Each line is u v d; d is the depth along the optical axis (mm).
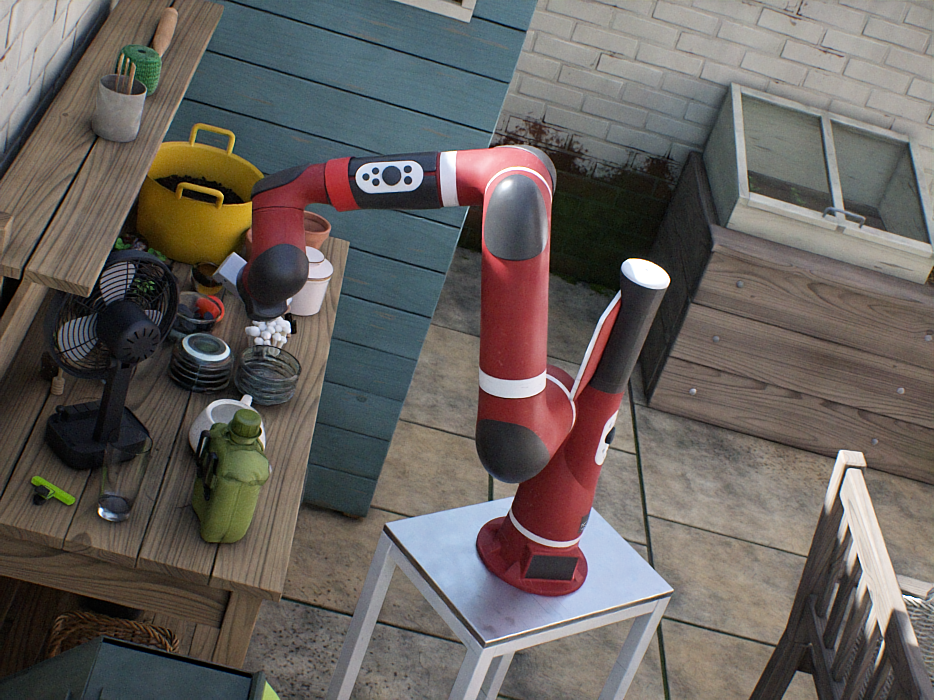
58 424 2628
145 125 2714
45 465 2588
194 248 3232
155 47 2948
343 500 4146
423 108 3603
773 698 3622
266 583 2502
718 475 4911
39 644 3122
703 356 5030
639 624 2997
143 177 2563
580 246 5698
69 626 2904
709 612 4302
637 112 5444
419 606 3971
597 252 5708
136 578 2530
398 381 3962
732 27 5287
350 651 3001
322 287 3200
